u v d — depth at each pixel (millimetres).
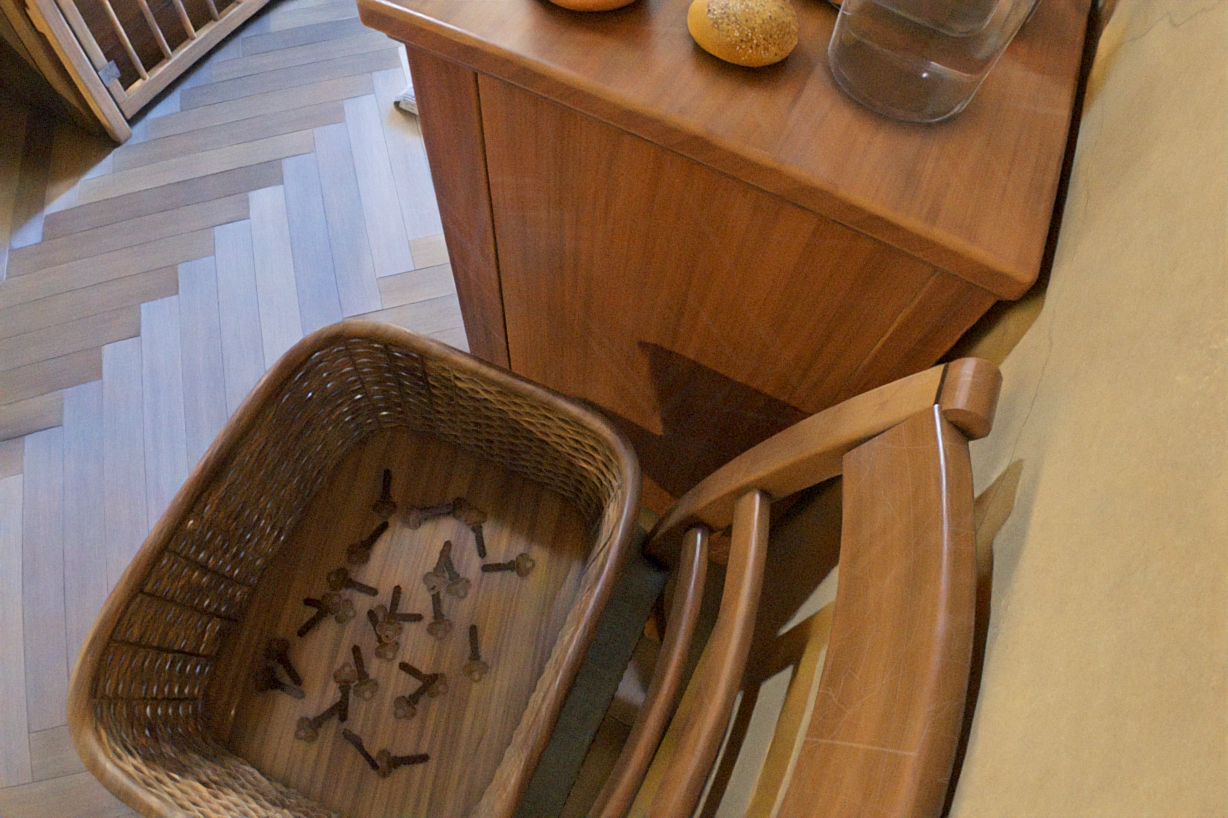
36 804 948
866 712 293
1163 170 330
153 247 1405
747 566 456
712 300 610
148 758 501
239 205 1465
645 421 874
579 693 669
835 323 558
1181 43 363
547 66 459
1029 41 515
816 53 484
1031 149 459
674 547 675
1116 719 195
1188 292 263
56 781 967
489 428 687
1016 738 241
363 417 723
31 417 1224
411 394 697
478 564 698
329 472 726
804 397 664
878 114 460
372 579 684
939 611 283
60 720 1008
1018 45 511
